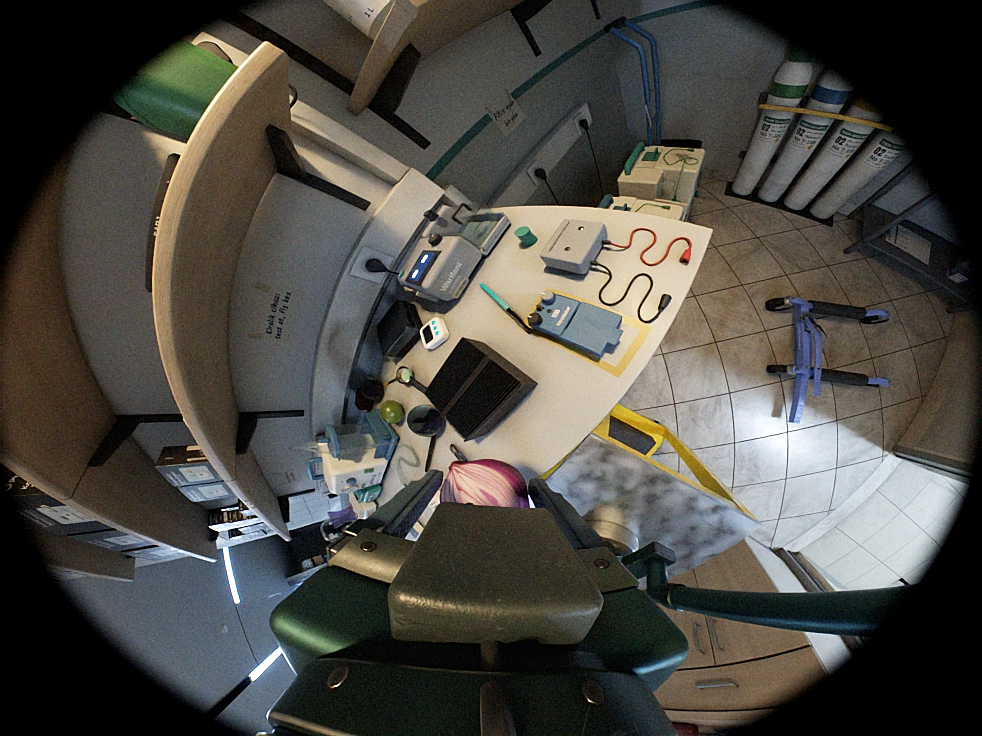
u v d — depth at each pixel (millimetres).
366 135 153
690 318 694
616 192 795
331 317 377
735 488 445
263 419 394
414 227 360
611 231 210
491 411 262
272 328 318
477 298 355
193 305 99
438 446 396
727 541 98
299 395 466
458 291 357
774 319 400
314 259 302
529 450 279
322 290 364
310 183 173
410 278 330
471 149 288
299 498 653
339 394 516
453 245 284
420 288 325
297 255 268
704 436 618
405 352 475
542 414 273
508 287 317
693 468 299
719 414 585
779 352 394
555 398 264
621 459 237
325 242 292
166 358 75
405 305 448
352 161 184
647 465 212
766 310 424
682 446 415
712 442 585
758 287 434
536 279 287
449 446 377
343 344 442
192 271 77
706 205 497
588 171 549
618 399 214
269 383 373
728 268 523
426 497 94
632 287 203
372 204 294
